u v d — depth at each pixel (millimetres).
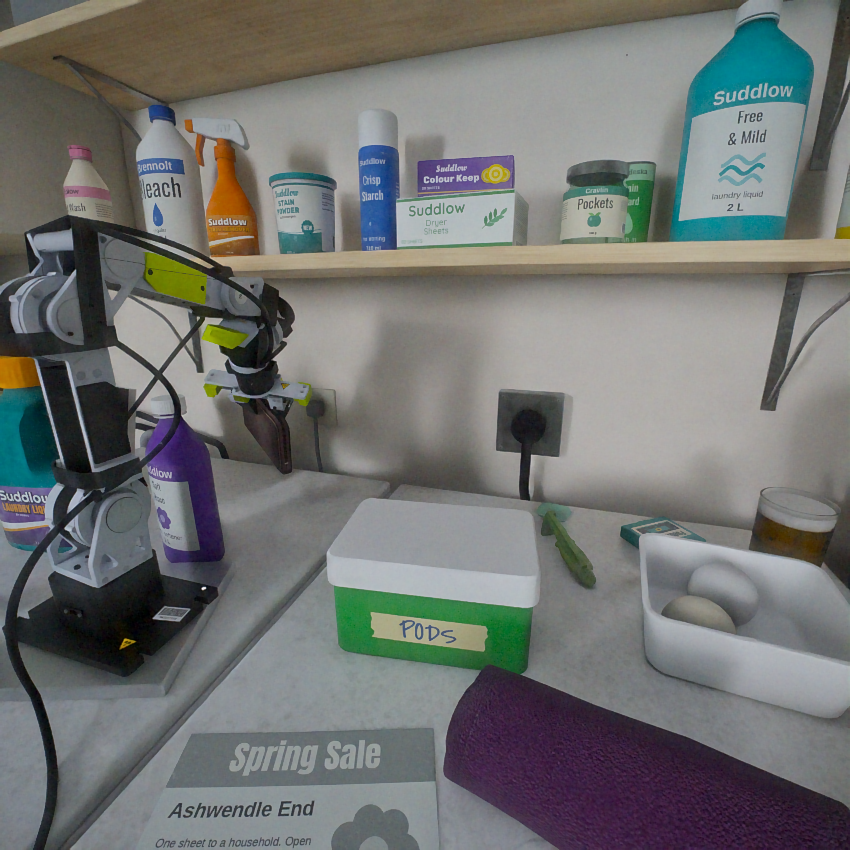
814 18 558
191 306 555
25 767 333
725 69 488
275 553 628
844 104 544
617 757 268
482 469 891
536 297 768
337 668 433
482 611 406
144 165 743
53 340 370
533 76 678
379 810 309
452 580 397
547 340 783
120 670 399
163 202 755
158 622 458
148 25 620
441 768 339
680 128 639
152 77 773
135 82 790
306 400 690
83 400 400
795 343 667
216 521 591
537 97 685
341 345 914
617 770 262
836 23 551
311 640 468
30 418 579
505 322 797
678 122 637
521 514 496
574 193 534
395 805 312
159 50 687
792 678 366
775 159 492
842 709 361
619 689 407
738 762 265
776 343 672
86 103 863
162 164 738
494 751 291
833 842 218
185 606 483
